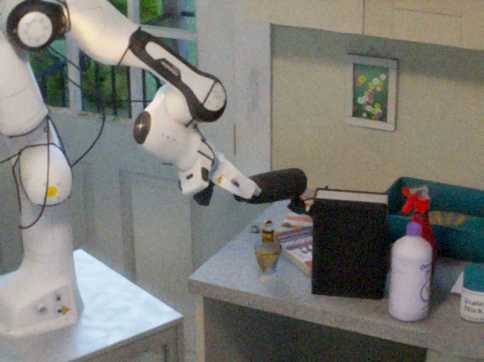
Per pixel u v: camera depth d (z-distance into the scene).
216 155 2.481
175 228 3.419
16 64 2.221
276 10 2.642
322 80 3.013
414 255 2.381
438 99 2.875
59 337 2.366
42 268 2.387
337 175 3.091
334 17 2.579
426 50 2.844
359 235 2.490
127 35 2.266
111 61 2.292
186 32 3.170
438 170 2.944
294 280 2.637
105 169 3.463
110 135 3.409
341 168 3.078
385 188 3.036
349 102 2.977
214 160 2.426
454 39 2.462
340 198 2.487
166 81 2.297
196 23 3.139
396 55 2.888
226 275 2.665
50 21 2.157
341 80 2.986
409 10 2.490
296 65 3.033
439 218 2.881
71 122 3.462
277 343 3.201
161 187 3.396
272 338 3.160
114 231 3.532
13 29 2.140
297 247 2.743
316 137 3.081
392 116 2.933
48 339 2.359
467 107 2.845
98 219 3.546
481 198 2.891
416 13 2.483
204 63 3.166
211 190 2.469
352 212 2.473
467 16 2.429
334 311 2.497
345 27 2.575
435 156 2.934
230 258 2.748
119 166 3.434
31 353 2.305
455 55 2.812
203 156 2.399
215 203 3.314
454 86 2.842
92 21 2.236
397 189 2.959
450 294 2.559
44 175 2.242
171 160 2.385
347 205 2.470
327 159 3.089
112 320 2.434
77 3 2.220
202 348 2.762
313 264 2.542
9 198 3.697
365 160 3.035
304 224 2.917
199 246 3.413
